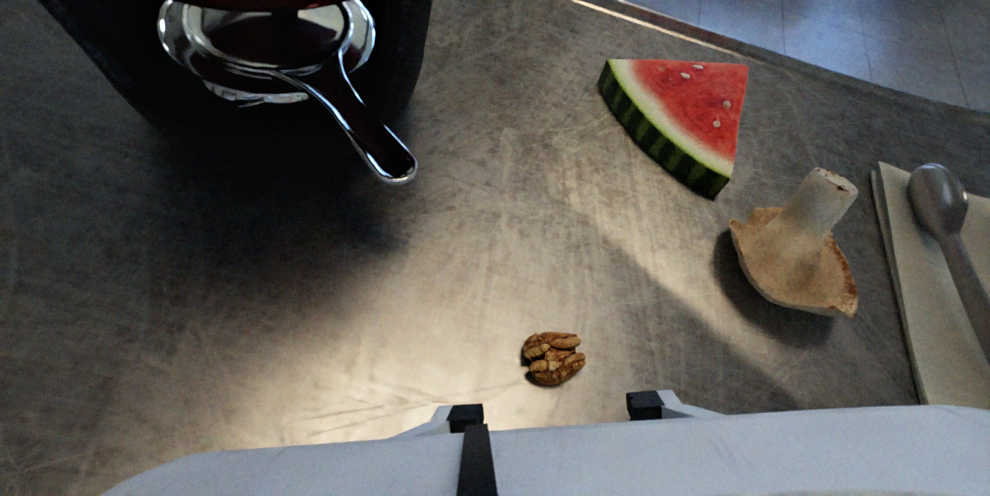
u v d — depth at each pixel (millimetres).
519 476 110
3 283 245
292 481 118
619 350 284
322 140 268
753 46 443
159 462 219
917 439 112
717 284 320
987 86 2131
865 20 2259
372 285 276
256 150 262
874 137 425
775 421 125
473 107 357
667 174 360
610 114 380
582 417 262
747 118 407
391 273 282
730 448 114
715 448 114
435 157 329
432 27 391
